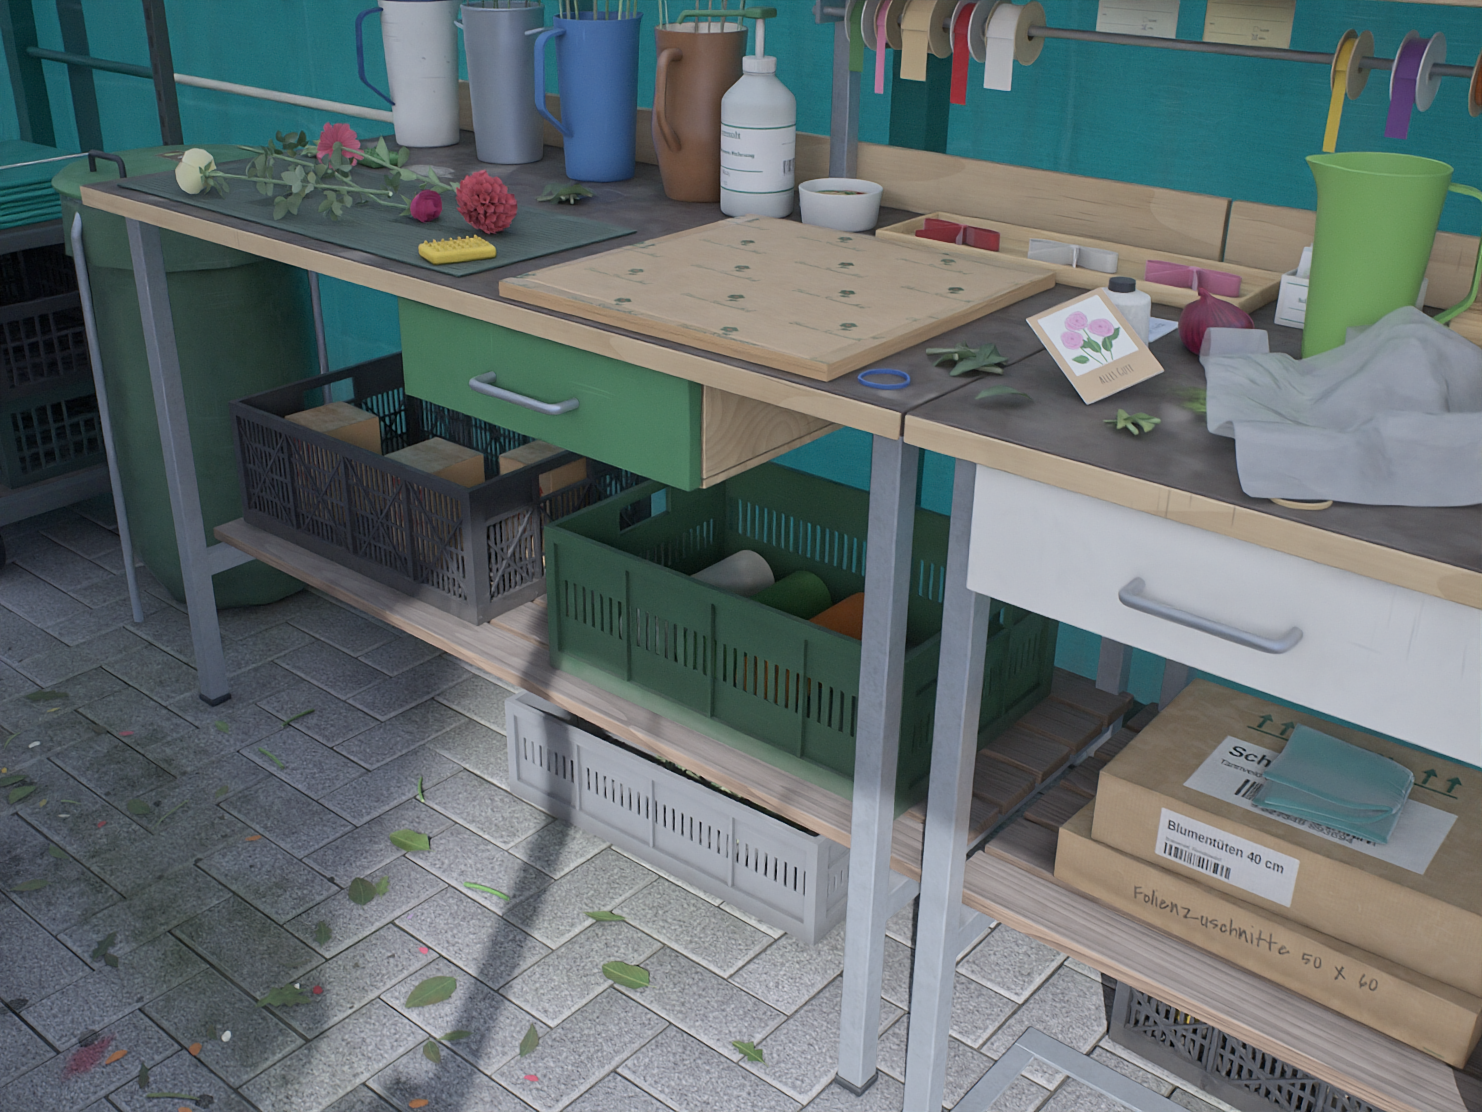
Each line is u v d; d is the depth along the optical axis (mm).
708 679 1999
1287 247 1844
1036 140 2294
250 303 2703
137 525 2884
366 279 1894
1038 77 2260
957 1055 1928
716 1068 1903
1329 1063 1503
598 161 2326
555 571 2129
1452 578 1136
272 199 2192
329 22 3250
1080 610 1373
